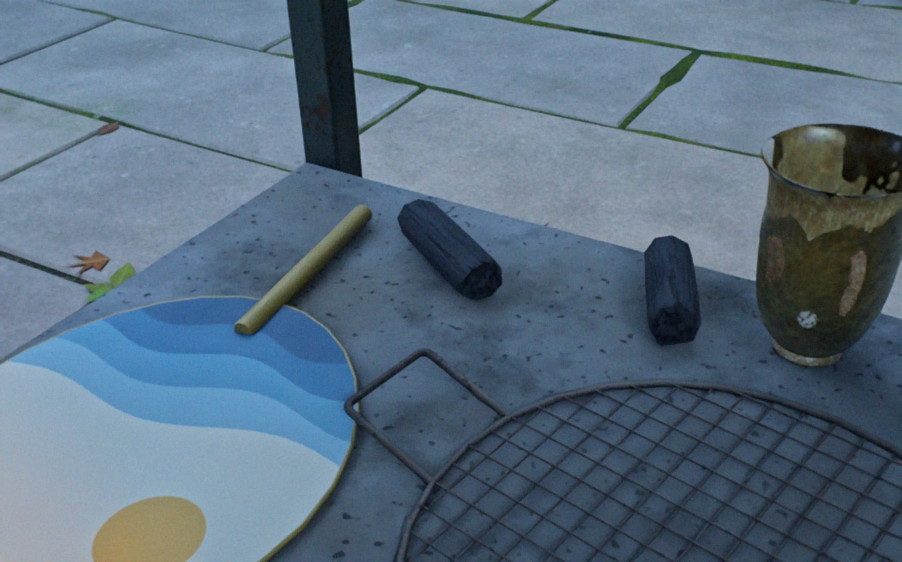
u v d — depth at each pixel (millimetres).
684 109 1427
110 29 1718
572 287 644
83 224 1191
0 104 1473
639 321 613
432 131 1384
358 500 496
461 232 648
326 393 554
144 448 523
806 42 1618
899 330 602
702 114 1412
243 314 615
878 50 1581
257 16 1766
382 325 614
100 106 1465
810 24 1680
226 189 1257
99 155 1336
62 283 1091
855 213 502
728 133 1362
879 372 571
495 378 571
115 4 1819
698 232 1153
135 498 495
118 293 648
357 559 466
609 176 1268
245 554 465
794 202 515
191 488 499
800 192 507
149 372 573
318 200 743
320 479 501
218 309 620
